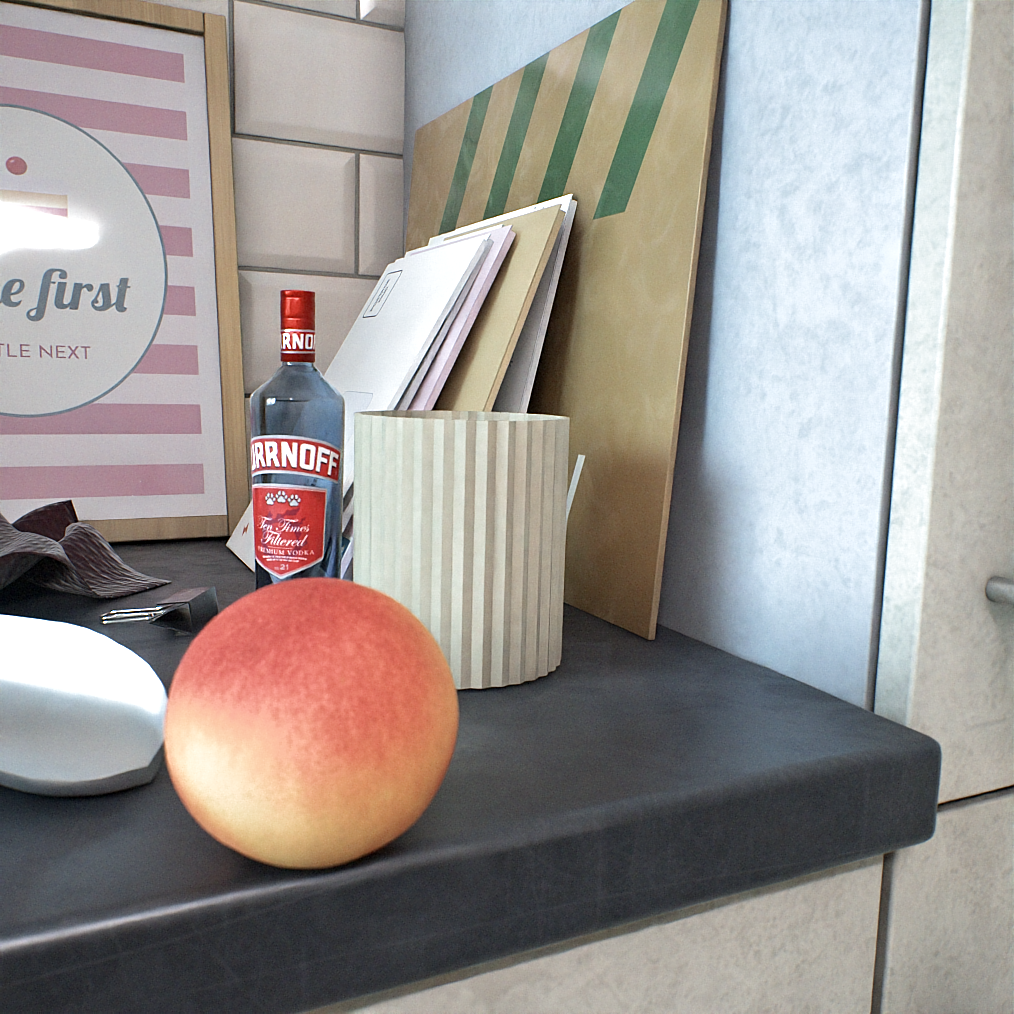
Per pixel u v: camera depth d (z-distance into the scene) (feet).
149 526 2.183
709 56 1.418
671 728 1.125
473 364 1.765
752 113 1.376
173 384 2.241
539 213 1.740
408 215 2.526
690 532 1.543
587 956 1.002
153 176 2.249
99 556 1.786
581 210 1.731
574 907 0.904
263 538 1.334
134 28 2.249
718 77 1.414
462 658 1.227
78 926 0.710
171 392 2.238
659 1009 1.057
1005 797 1.289
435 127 2.381
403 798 0.746
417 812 0.778
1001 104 1.104
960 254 1.108
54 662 1.065
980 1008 1.321
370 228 2.608
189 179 2.285
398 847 0.830
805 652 1.322
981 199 1.111
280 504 1.314
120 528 2.155
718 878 0.981
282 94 2.458
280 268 2.528
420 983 0.917
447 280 1.826
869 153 1.190
